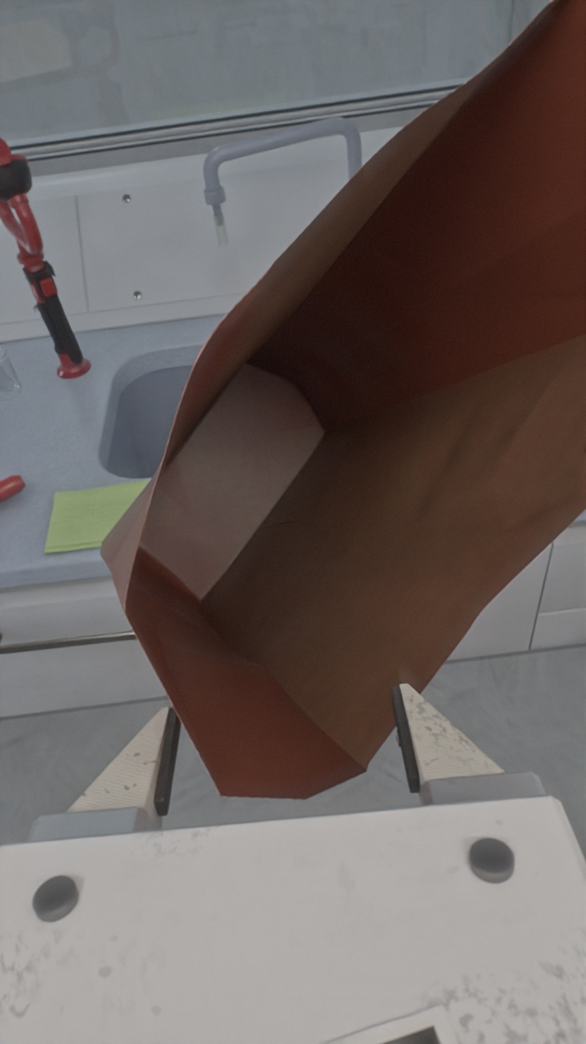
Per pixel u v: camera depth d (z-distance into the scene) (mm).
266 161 1278
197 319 1277
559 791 692
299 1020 84
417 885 96
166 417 1322
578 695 758
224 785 136
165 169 1285
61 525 934
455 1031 81
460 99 144
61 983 90
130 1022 85
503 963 87
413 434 315
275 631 297
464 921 92
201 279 1277
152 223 1282
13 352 1267
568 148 171
